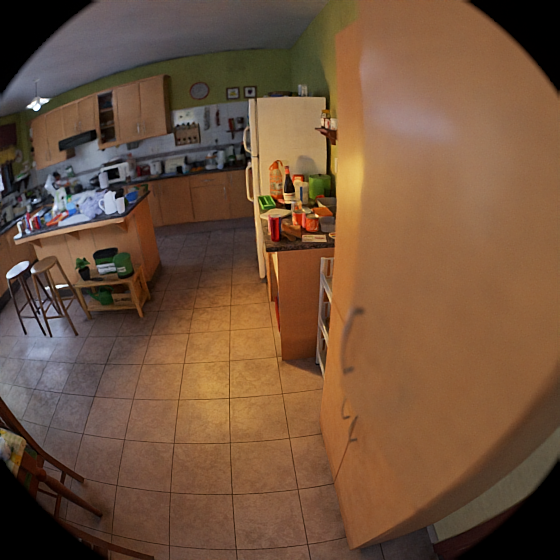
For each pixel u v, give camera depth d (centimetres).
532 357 20.4
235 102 368.2
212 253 348.6
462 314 30.4
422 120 29.3
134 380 184.3
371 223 46.2
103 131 350.0
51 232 212.0
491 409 25.9
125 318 244.9
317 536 97.1
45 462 111.9
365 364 56.6
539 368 19.4
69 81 254.9
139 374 189.5
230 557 86.6
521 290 21.6
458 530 67.6
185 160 383.3
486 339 26.9
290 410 166.8
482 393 27.5
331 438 121.2
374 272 48.3
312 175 229.9
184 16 165.5
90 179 362.3
